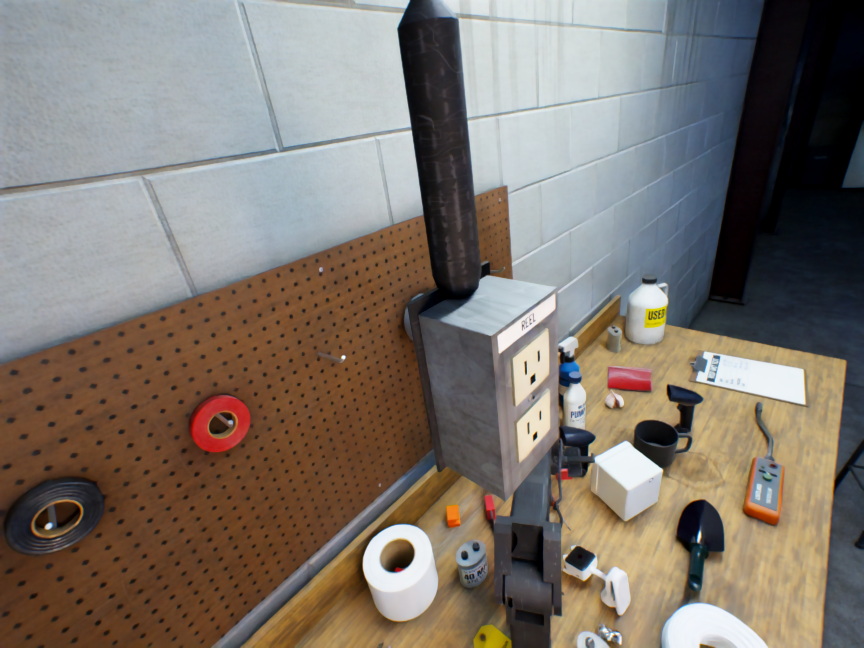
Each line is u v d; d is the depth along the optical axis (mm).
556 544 514
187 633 695
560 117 1277
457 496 1149
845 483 2032
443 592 920
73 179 495
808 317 3381
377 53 760
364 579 970
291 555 823
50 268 496
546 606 514
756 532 955
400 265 880
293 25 642
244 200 641
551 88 1206
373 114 781
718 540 925
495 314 199
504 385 198
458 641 831
